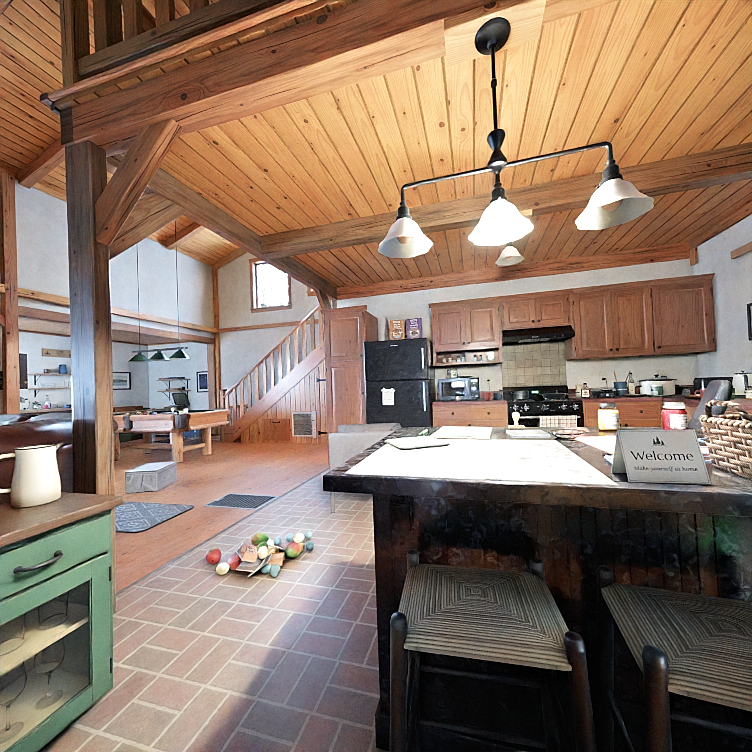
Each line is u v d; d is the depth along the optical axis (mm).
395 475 784
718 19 1473
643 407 3480
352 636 1540
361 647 1474
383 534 1083
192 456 6012
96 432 1731
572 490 667
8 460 1415
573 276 4224
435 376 4691
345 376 4404
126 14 1726
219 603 1818
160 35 1660
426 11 1260
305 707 1212
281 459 5453
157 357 5933
